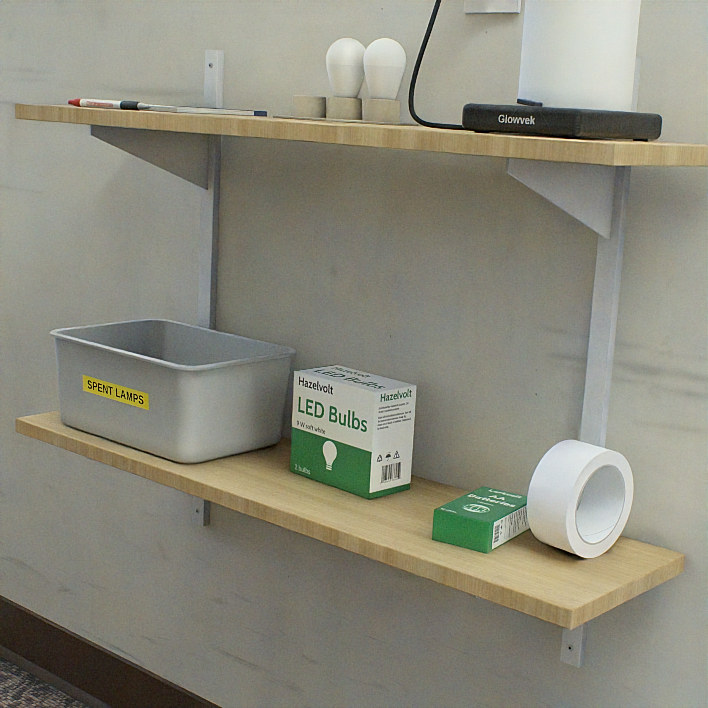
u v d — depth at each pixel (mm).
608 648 1334
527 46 1141
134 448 1515
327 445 1403
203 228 1662
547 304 1336
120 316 1819
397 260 1465
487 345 1393
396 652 1536
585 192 1215
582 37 1105
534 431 1365
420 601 1501
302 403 1426
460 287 1409
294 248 1573
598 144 1021
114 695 1925
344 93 1392
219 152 1638
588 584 1151
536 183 1148
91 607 1948
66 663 2002
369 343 1508
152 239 1752
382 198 1469
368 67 1352
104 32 1770
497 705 1442
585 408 1305
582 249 1300
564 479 1187
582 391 1319
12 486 2057
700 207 1209
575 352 1320
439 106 1400
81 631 1974
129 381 1490
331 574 1595
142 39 1718
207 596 1761
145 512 1832
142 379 1473
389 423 1366
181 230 1710
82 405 1563
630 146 1030
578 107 1116
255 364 1494
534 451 1368
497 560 1200
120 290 1812
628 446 1290
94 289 1852
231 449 1496
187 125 1344
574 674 1366
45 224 1914
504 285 1369
